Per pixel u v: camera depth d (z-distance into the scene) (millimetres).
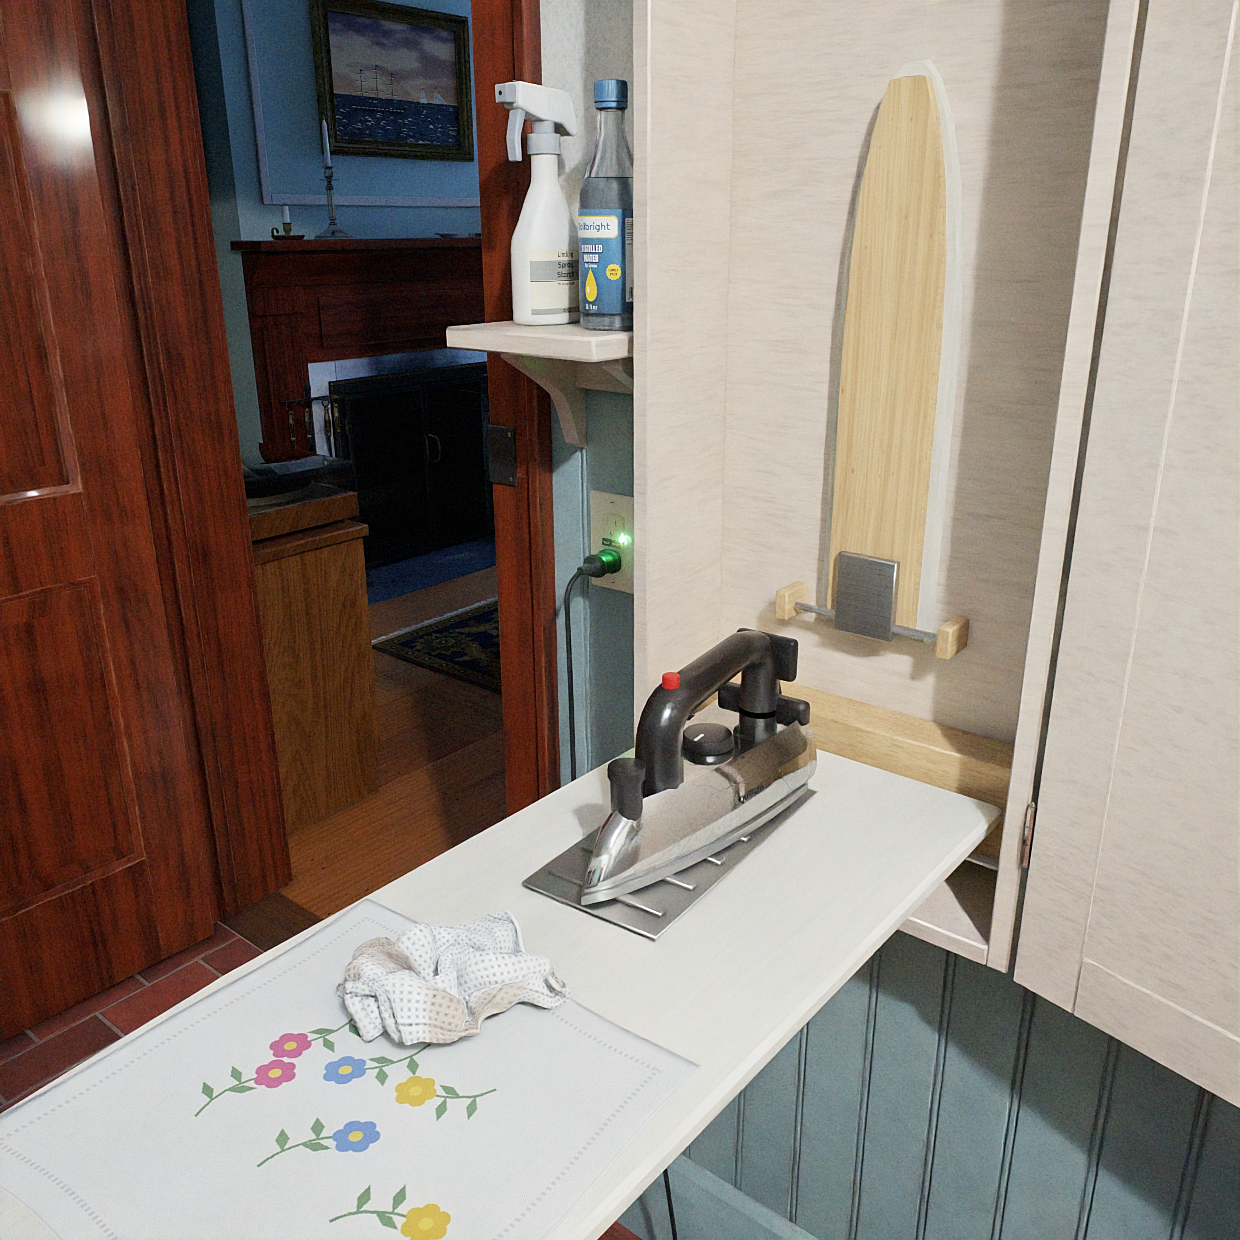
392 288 4466
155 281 1922
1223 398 706
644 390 1026
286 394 4177
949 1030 1167
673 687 846
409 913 822
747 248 1061
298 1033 700
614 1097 647
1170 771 789
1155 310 725
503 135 1206
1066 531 815
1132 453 757
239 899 2340
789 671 965
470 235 4614
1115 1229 1103
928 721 1069
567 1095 649
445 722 3228
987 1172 1185
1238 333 691
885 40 927
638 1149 612
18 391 1749
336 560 2585
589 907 814
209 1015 716
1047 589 834
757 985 743
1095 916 863
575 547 1326
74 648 1907
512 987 682
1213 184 684
